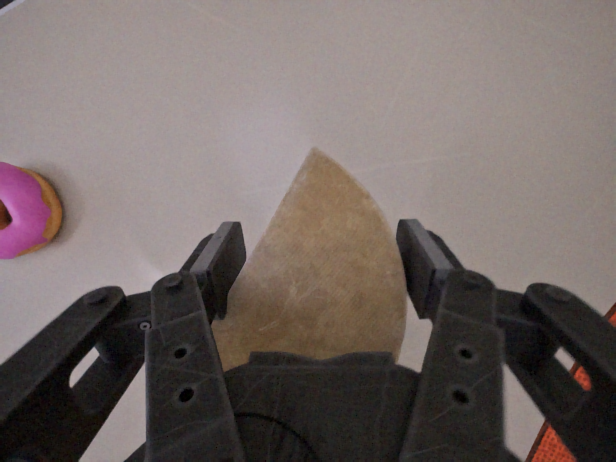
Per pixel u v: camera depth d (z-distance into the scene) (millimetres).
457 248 296
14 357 57
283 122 294
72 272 315
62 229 312
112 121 301
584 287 294
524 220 291
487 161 289
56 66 300
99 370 75
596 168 285
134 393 321
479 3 279
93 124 302
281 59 290
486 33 281
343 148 294
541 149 286
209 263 87
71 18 296
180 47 293
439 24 282
